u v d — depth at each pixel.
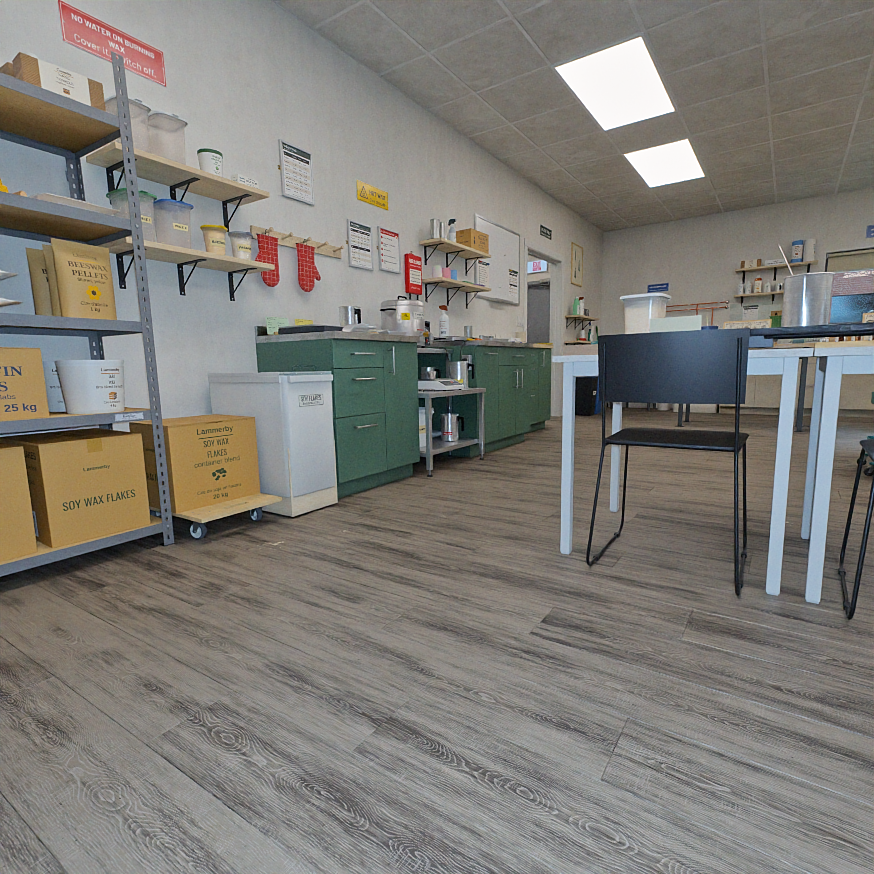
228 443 2.324
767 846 0.767
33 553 1.770
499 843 0.776
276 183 3.012
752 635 1.346
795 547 1.969
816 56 3.566
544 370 5.484
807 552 1.917
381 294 3.840
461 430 3.785
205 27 2.609
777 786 0.873
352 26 3.136
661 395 1.583
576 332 7.408
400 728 1.022
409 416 3.208
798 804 0.838
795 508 2.483
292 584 1.709
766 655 1.255
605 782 0.884
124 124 1.883
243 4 2.772
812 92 4.039
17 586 1.745
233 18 2.730
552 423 6.203
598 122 4.398
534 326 9.037
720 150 5.083
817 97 4.118
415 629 1.402
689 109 4.246
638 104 4.115
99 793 0.885
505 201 5.357
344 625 1.431
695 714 1.049
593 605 1.523
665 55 3.498
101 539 1.910
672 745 0.966
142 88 2.382
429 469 3.317
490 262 5.149
